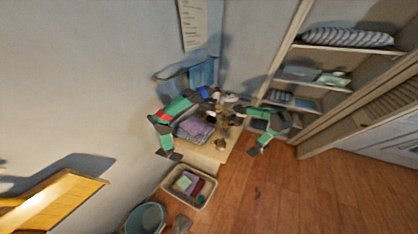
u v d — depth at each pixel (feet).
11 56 0.927
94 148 1.800
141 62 1.826
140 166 2.988
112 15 1.314
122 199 2.962
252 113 2.323
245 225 3.741
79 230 2.250
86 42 1.237
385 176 5.003
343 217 3.931
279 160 5.503
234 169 5.139
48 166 1.426
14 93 1.011
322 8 3.114
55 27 1.038
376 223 3.826
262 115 2.114
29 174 1.315
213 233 3.590
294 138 5.736
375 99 3.281
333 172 5.103
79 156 1.670
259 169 5.156
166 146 2.244
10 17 0.859
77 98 1.374
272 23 2.883
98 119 1.666
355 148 5.583
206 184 4.643
